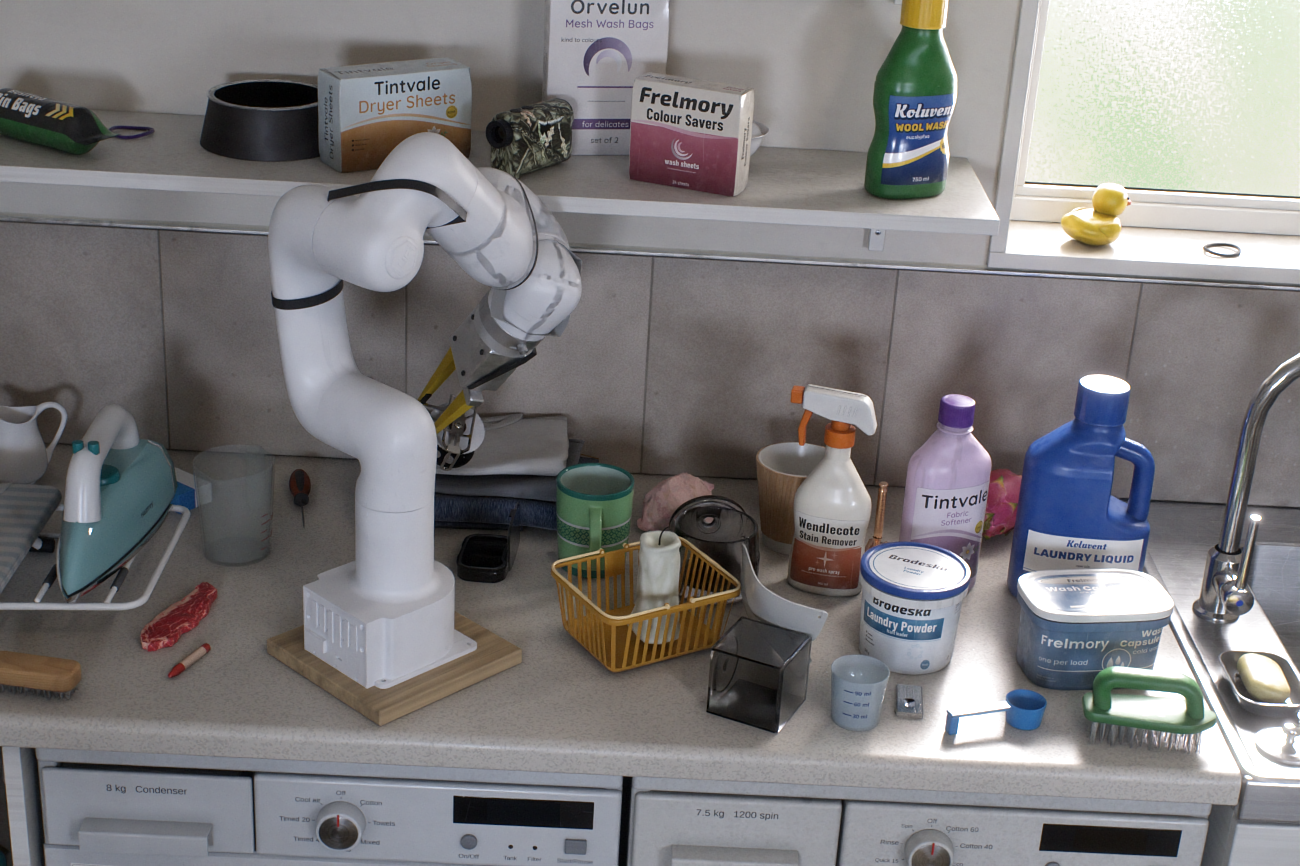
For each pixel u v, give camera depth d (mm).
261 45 2281
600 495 2181
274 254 1887
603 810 1980
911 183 2145
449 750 1913
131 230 2363
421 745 1911
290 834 1992
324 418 1943
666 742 1925
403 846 1998
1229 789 1931
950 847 1979
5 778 1953
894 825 1988
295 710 1940
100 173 2084
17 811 1969
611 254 2376
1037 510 2184
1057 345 2424
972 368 2437
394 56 2286
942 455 2164
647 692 2010
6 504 2138
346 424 1922
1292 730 1967
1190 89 2457
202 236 2366
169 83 2299
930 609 2032
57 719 1905
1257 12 2417
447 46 2281
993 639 2154
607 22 2187
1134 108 2467
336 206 1833
